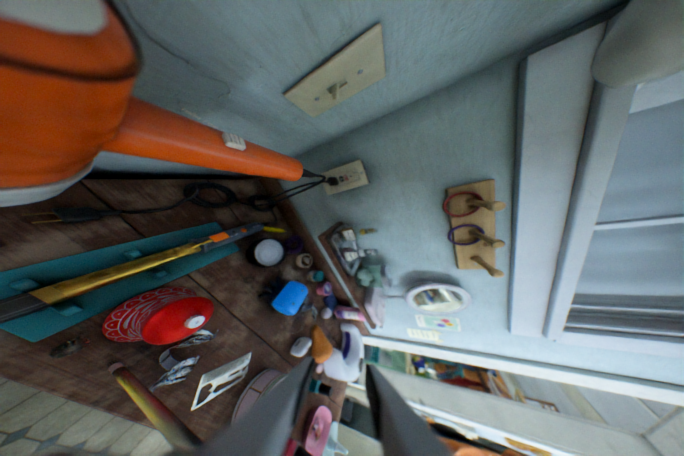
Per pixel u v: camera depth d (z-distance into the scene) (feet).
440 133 0.914
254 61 0.408
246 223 1.244
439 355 2.108
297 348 1.288
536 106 0.721
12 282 0.477
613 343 1.235
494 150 0.881
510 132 0.824
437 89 0.814
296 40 0.385
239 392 0.931
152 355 0.687
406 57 0.537
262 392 0.913
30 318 0.492
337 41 0.415
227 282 1.019
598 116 0.662
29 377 0.476
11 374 0.458
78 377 0.539
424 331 2.010
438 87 0.797
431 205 1.148
